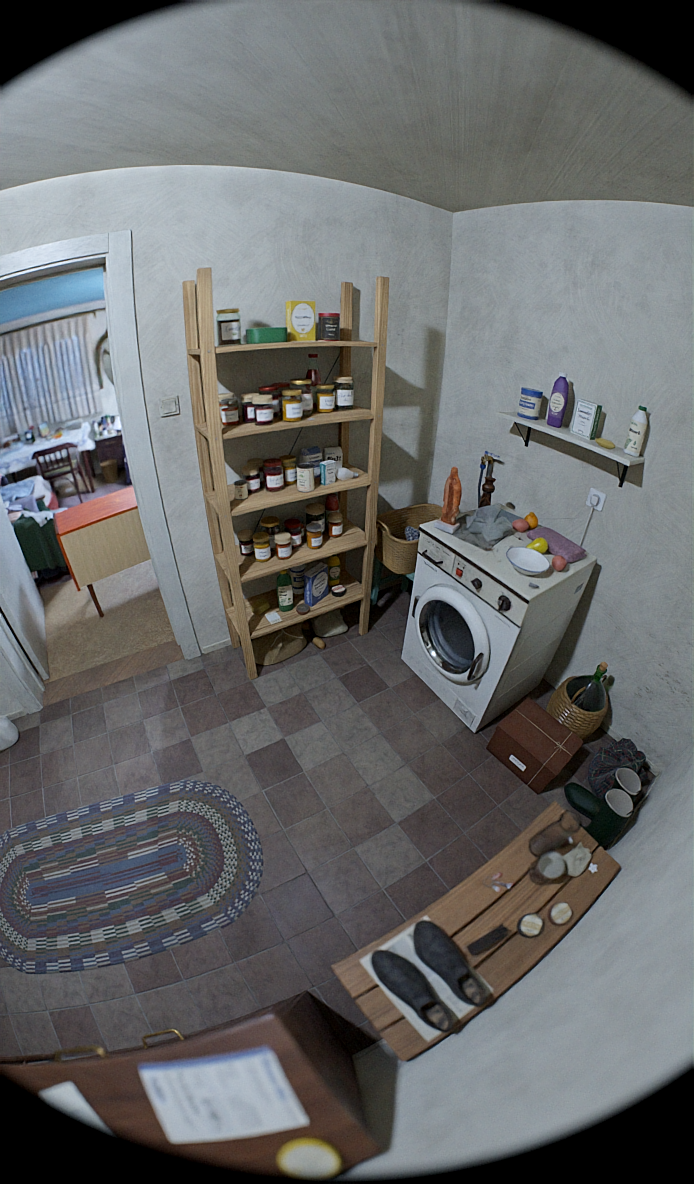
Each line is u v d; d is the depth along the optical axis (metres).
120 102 0.382
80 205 0.770
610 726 1.668
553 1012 0.357
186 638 2.030
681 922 0.319
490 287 1.519
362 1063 0.560
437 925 0.726
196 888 1.127
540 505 1.767
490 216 1.305
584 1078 0.142
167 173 0.850
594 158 0.584
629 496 1.340
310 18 0.209
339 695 1.954
